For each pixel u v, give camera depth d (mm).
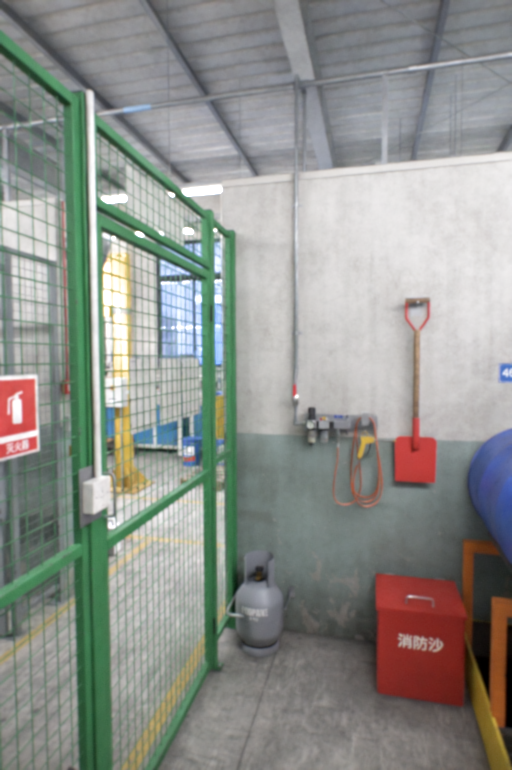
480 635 2487
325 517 2672
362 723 2052
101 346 1392
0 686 2294
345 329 2594
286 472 2713
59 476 3047
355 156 8035
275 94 6144
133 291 9772
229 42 5132
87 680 1341
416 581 2455
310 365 2650
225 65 5533
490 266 2406
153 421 1780
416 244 2485
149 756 1758
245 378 2744
